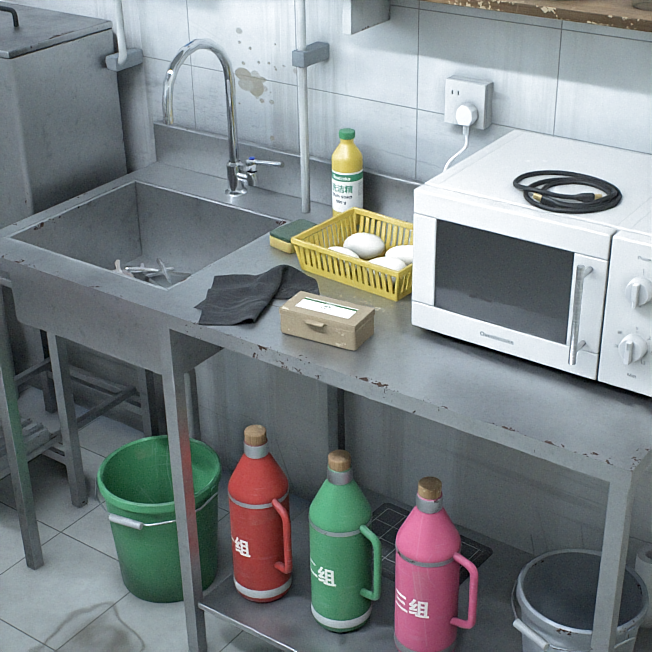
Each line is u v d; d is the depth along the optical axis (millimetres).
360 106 2459
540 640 2128
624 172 1994
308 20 2449
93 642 2613
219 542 2914
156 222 2762
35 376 3559
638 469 1718
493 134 2300
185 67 2701
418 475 2789
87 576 2810
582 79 2146
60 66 2620
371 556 2381
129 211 2759
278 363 2033
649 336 1801
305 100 2439
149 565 2661
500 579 2549
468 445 2660
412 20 2304
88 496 3091
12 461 2690
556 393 1886
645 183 1948
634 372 1842
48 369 3390
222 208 2618
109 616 2686
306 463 3003
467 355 1998
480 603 2483
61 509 3044
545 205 1852
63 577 2808
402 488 2837
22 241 2509
